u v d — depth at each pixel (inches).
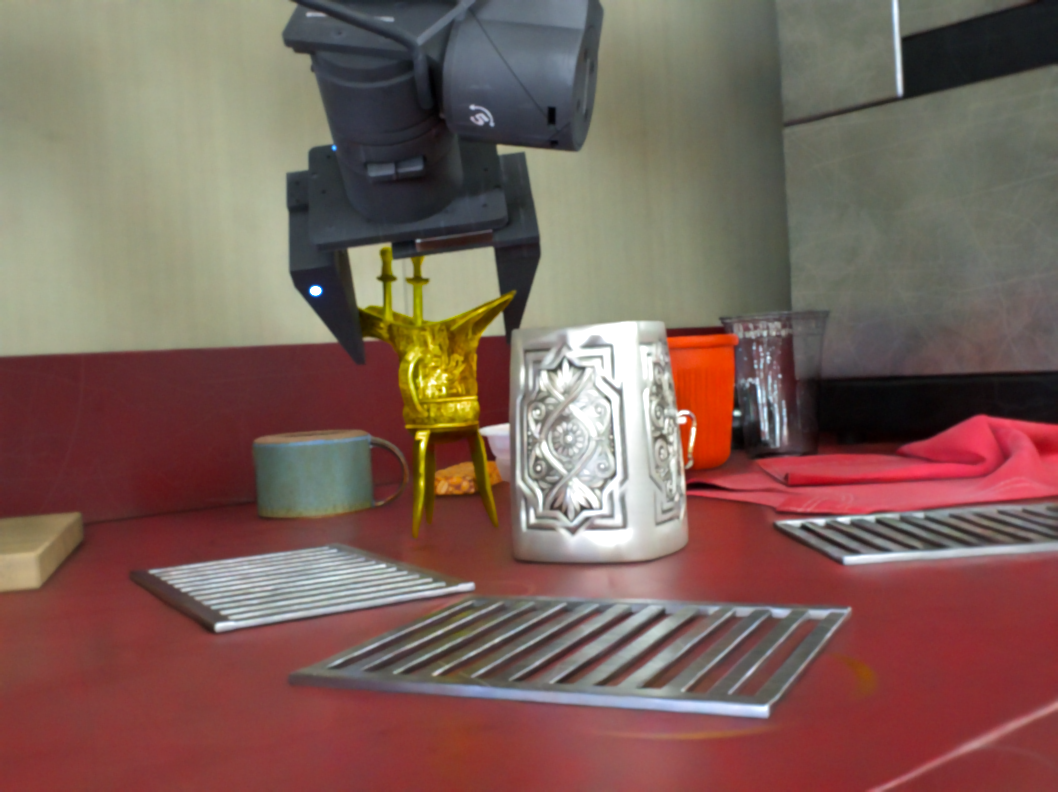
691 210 49.35
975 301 38.89
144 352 33.94
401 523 29.04
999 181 38.01
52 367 32.30
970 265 38.94
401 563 22.02
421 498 26.27
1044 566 18.95
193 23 35.57
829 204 42.95
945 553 20.11
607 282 46.22
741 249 51.32
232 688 14.49
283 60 37.45
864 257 41.98
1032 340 37.51
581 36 20.74
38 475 32.02
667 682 13.58
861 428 42.54
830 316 43.22
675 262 48.68
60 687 15.06
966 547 20.21
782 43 44.08
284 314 37.31
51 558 24.08
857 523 24.07
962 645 14.43
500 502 32.16
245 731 12.69
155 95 34.78
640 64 47.59
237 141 36.40
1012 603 16.50
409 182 23.33
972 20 38.52
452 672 14.61
